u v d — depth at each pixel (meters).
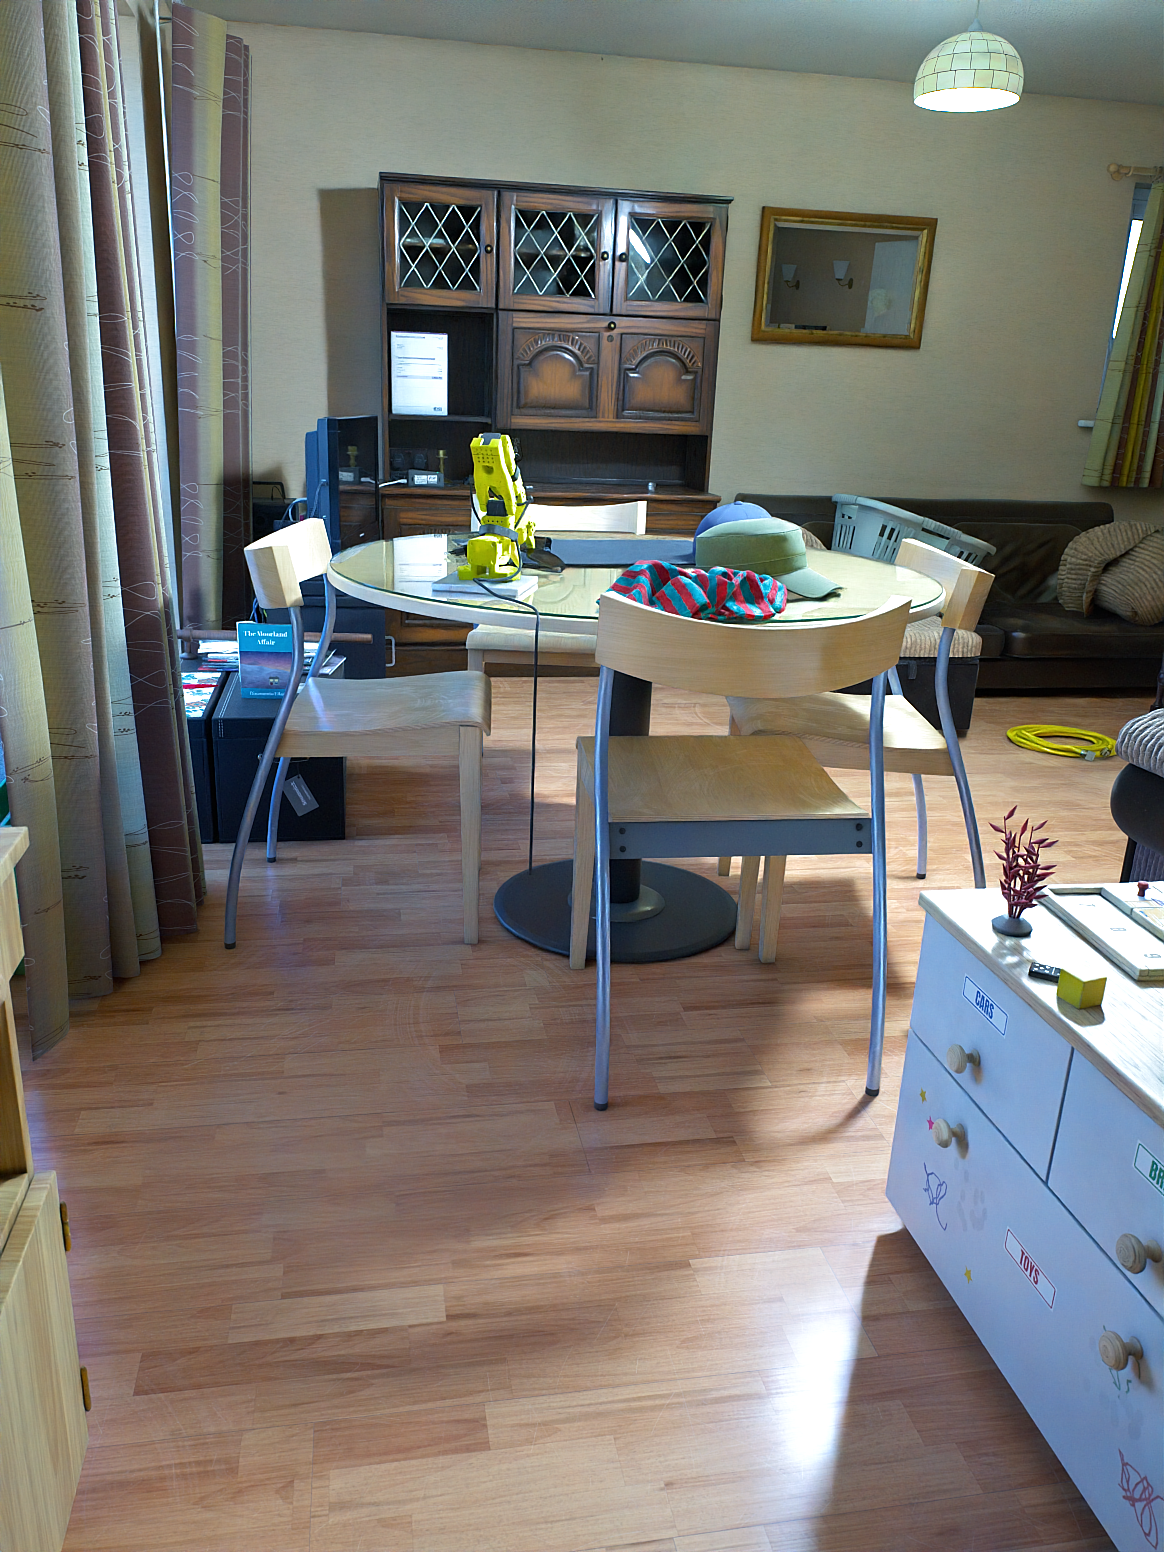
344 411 4.699
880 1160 1.773
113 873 2.114
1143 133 4.902
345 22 4.182
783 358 4.938
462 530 4.448
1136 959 1.290
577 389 4.482
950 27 3.978
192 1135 1.769
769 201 4.728
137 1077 1.910
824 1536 1.182
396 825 3.047
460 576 2.016
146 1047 1.996
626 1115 1.859
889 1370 1.388
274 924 2.466
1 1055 1.021
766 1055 2.045
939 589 2.246
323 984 2.228
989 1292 1.359
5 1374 0.922
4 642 1.732
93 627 1.972
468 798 2.310
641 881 2.714
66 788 1.992
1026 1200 1.278
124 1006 2.123
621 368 4.488
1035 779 3.631
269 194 4.407
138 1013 2.101
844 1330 1.446
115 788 2.065
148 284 3.682
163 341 3.827
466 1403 1.321
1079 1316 1.187
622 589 1.895
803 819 1.889
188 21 3.472
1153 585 4.552
